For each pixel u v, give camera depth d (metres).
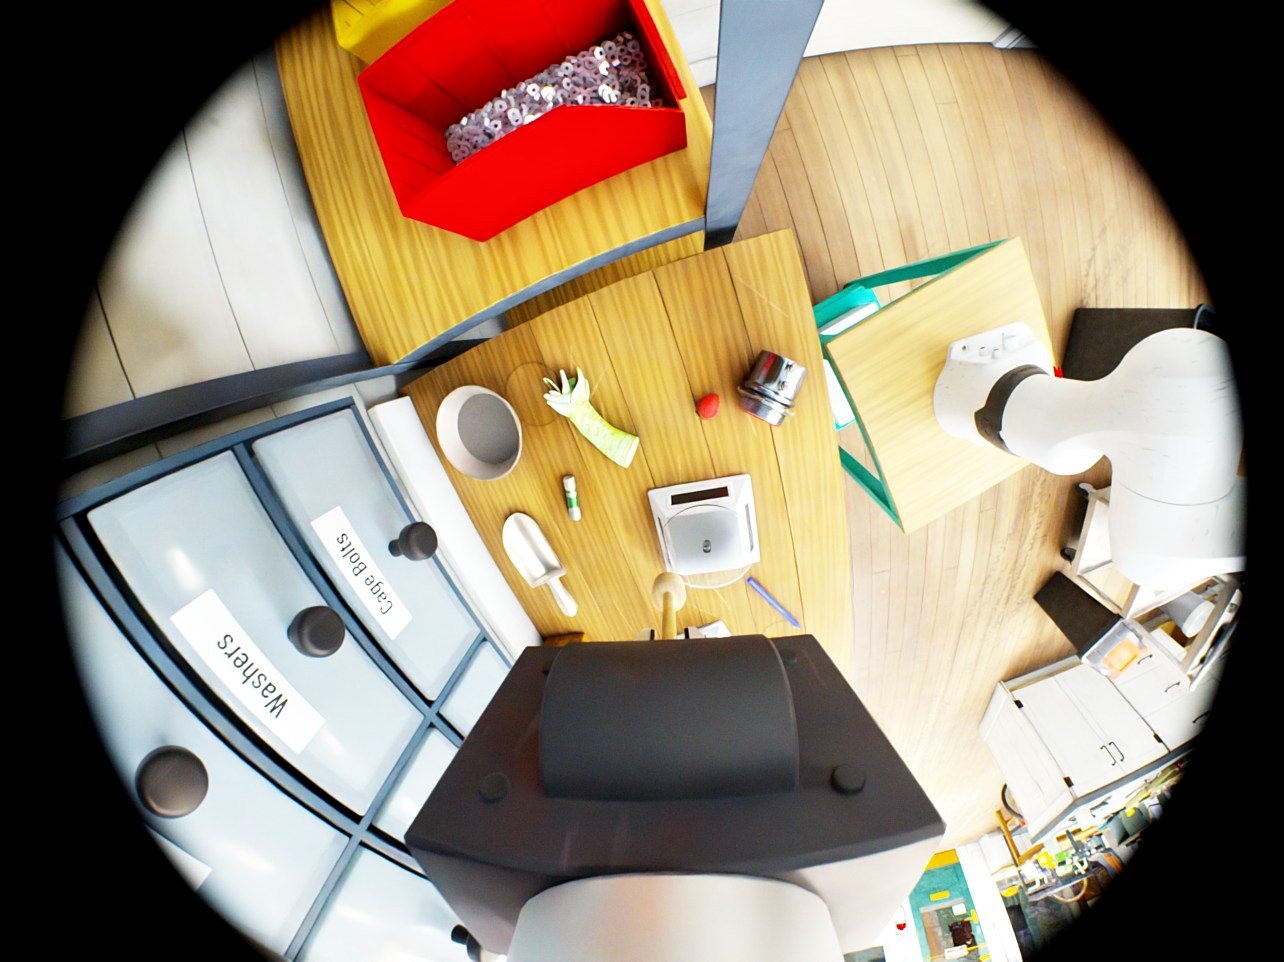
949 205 0.812
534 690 0.085
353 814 0.125
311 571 0.145
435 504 0.407
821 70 0.692
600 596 0.492
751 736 0.054
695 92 0.206
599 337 0.346
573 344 0.351
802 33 0.067
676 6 0.461
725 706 0.058
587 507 0.432
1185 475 0.137
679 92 0.173
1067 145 0.592
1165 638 1.174
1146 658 1.184
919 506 0.557
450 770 0.058
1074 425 0.239
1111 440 0.197
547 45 0.174
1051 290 0.840
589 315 0.337
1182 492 0.142
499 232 0.272
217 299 0.190
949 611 1.488
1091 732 1.119
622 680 0.063
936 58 0.588
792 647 0.096
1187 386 0.119
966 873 2.961
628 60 0.192
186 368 0.169
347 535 0.166
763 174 0.882
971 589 1.419
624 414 0.378
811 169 0.851
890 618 1.543
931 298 0.416
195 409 0.165
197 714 0.085
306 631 0.112
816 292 1.022
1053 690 1.427
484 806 0.050
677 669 0.065
